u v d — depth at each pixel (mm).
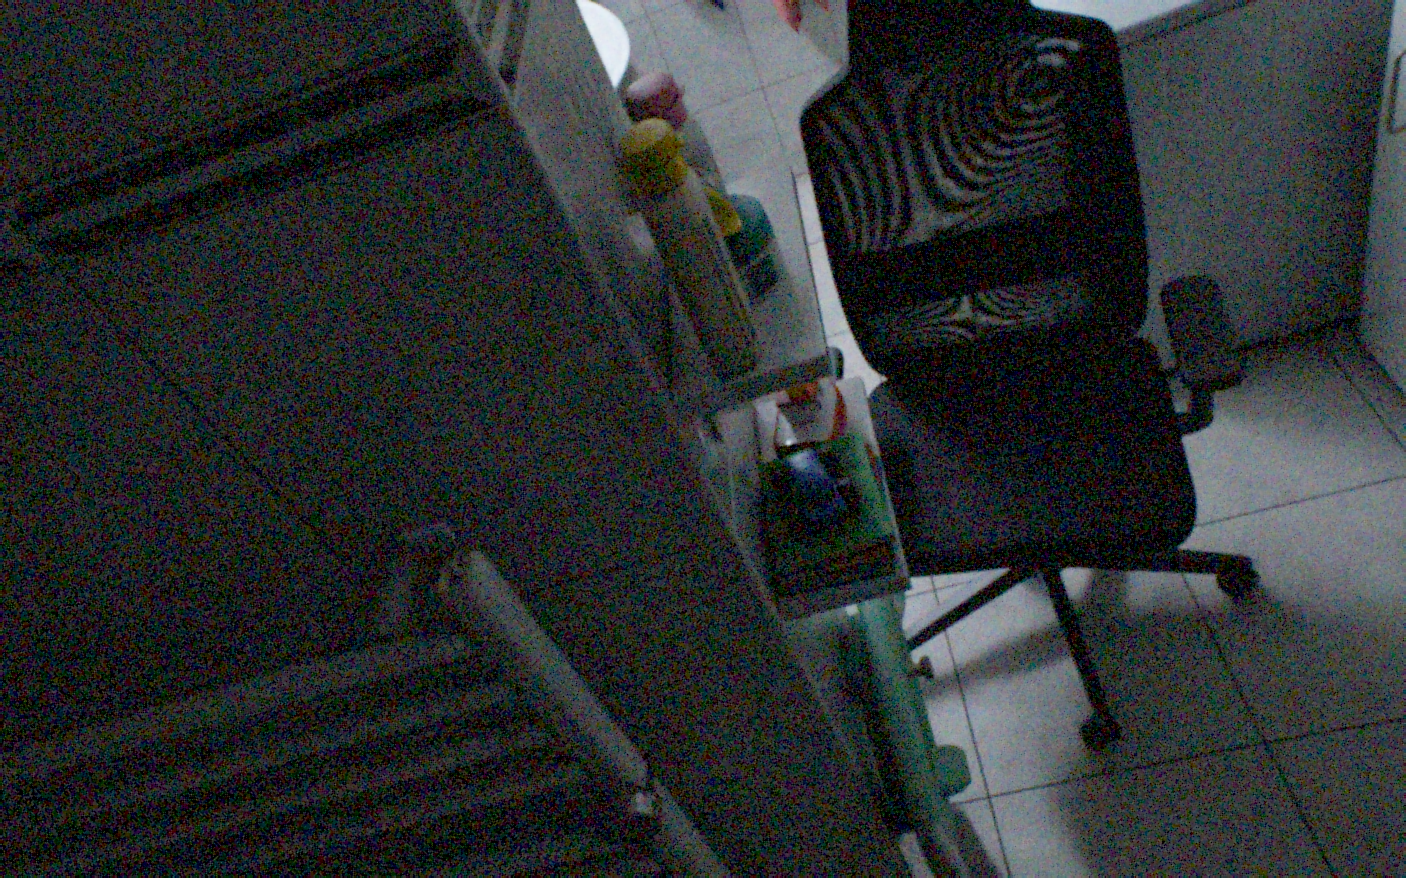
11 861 785
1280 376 2333
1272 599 1994
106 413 624
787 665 831
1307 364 2331
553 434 653
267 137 515
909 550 1688
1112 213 1654
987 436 1789
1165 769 1849
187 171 525
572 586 753
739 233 664
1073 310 1802
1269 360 2372
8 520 678
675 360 678
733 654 818
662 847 821
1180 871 1737
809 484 775
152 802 908
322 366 609
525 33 576
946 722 2038
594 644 800
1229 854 1731
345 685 652
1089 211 1658
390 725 685
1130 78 1963
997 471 1728
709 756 914
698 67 3301
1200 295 1615
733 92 3361
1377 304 2147
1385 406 2197
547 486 684
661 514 707
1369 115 2049
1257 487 2164
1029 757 1940
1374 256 2101
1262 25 1917
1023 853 1832
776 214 754
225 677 800
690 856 837
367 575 732
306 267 565
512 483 680
